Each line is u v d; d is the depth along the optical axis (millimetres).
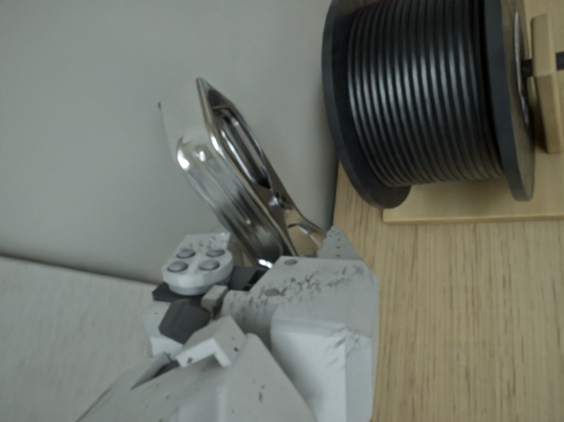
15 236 145
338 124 179
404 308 262
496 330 230
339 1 185
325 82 178
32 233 149
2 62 144
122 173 180
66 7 164
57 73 160
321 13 337
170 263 130
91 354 156
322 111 329
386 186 219
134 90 188
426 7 171
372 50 179
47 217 154
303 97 307
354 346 99
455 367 236
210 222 222
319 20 333
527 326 222
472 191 248
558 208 219
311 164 311
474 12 156
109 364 162
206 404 68
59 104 160
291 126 292
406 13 174
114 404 96
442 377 238
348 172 191
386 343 262
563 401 204
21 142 148
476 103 158
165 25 204
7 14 147
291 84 294
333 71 177
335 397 103
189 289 124
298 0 308
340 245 166
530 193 189
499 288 235
